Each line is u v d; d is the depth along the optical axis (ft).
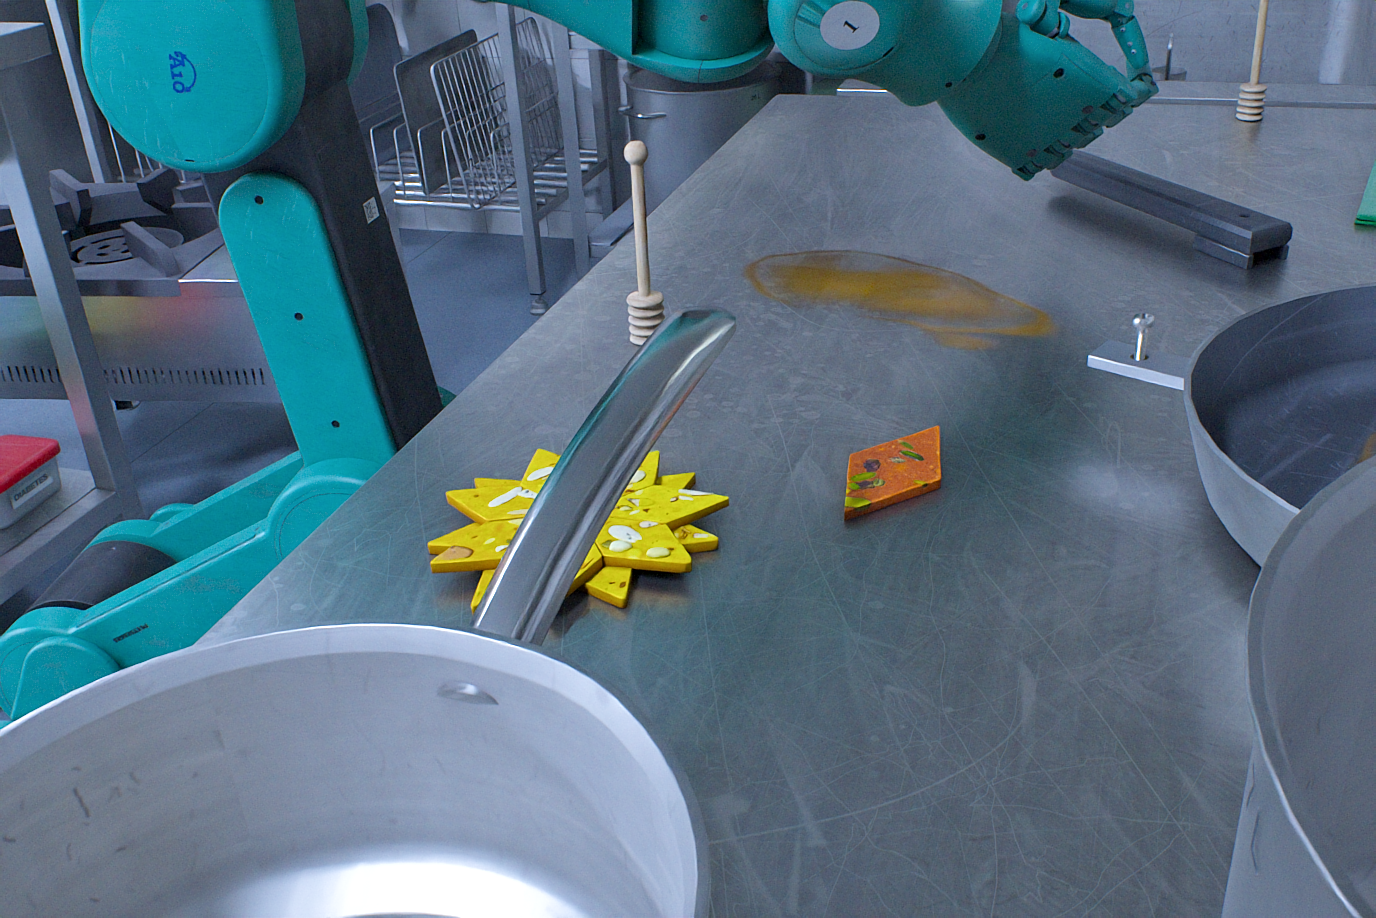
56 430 8.905
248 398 7.230
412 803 1.267
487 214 11.816
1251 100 3.444
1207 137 3.364
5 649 4.217
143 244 7.072
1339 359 2.072
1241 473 1.588
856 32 2.169
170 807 1.198
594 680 1.094
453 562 1.772
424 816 1.273
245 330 7.030
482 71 10.978
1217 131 3.404
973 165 3.267
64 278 6.155
